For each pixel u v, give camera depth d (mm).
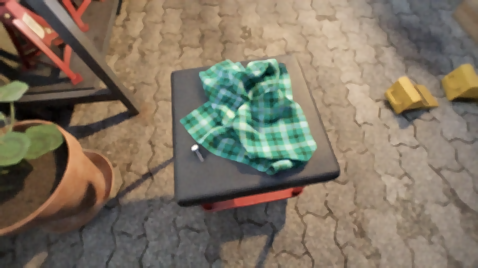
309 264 720
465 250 734
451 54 1114
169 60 1129
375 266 716
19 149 460
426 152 885
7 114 858
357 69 1082
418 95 870
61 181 573
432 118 957
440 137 914
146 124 963
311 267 717
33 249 752
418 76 1057
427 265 715
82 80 862
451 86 982
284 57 595
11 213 573
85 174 685
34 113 897
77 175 619
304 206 802
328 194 821
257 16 1267
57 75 875
